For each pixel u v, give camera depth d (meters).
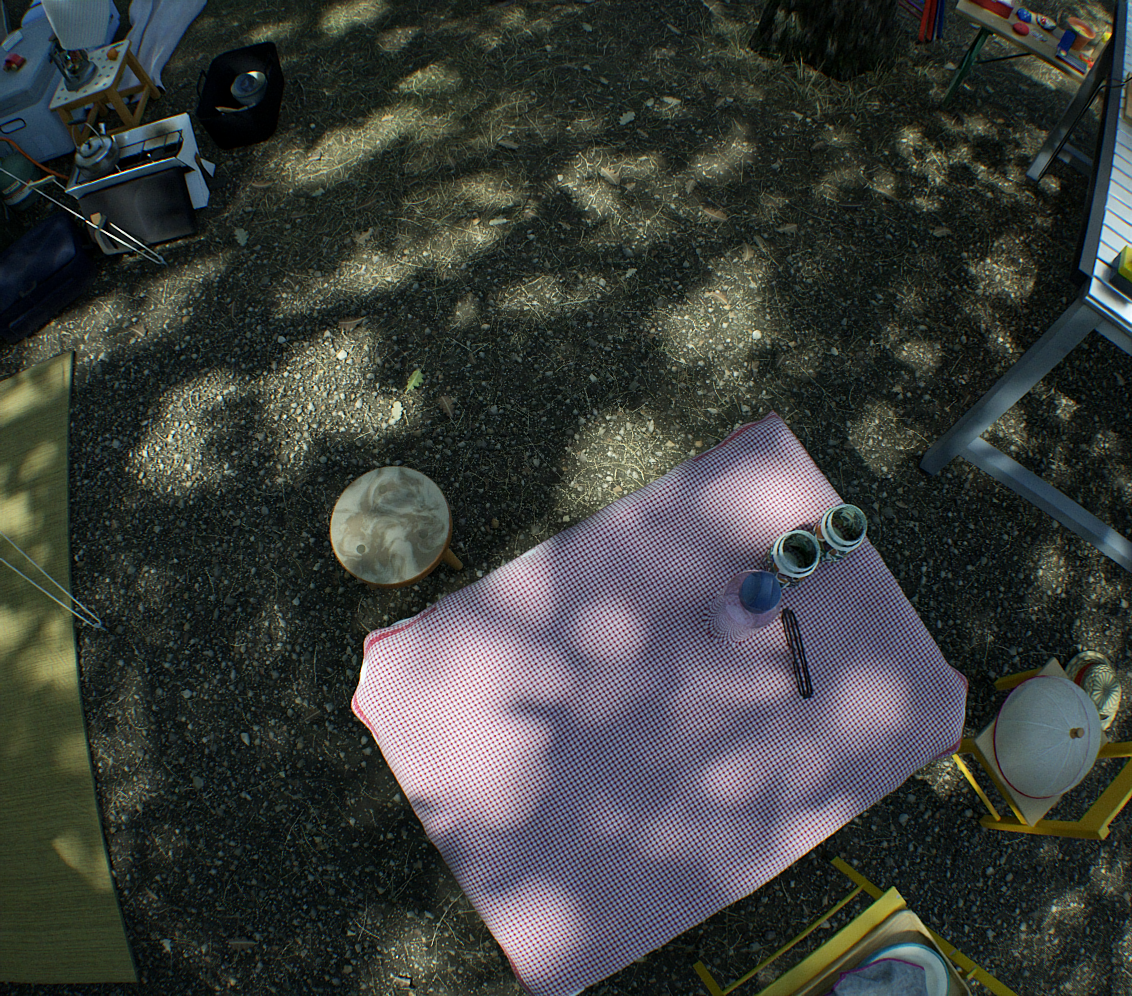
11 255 1.995
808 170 2.285
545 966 0.949
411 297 2.136
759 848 1.002
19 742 1.711
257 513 1.933
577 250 2.178
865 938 1.150
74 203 2.339
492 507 1.927
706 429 1.988
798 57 2.446
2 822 1.633
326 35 2.575
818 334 2.084
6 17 2.862
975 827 1.641
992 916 1.559
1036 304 2.128
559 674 1.095
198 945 1.565
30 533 1.909
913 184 2.281
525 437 1.985
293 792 1.701
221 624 1.838
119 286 2.193
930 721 1.052
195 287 2.175
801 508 1.167
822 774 1.036
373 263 2.179
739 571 1.139
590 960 0.954
